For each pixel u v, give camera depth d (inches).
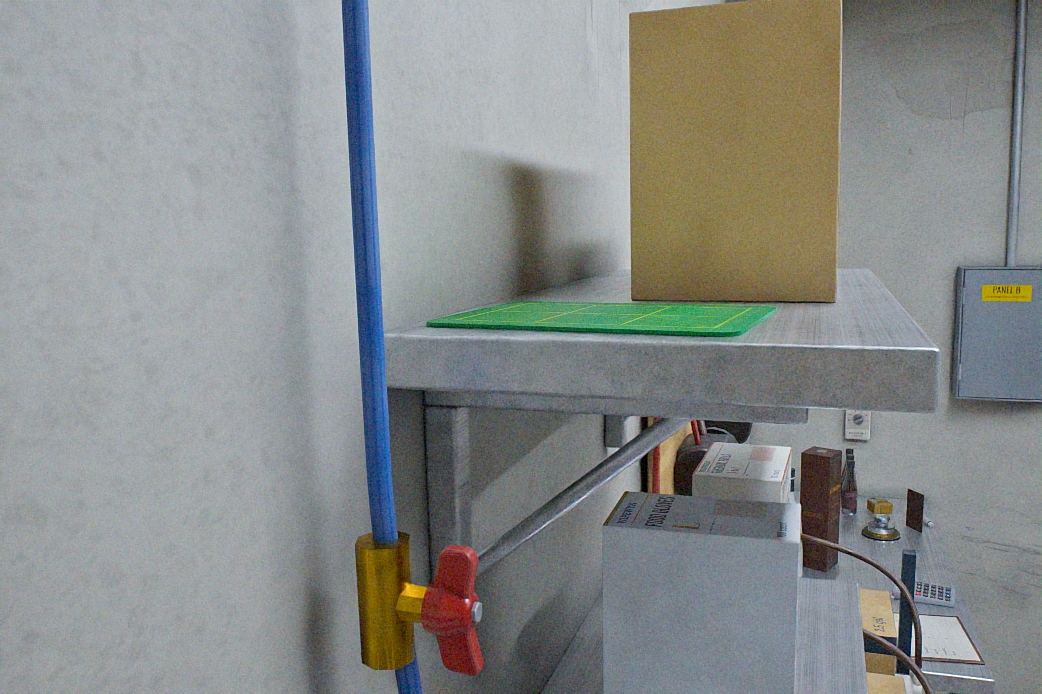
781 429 118.65
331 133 16.55
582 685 30.57
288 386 15.43
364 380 15.46
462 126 22.51
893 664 59.28
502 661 26.48
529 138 27.62
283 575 15.41
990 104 104.57
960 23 104.39
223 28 13.47
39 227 10.37
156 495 12.37
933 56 105.92
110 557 11.56
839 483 91.69
